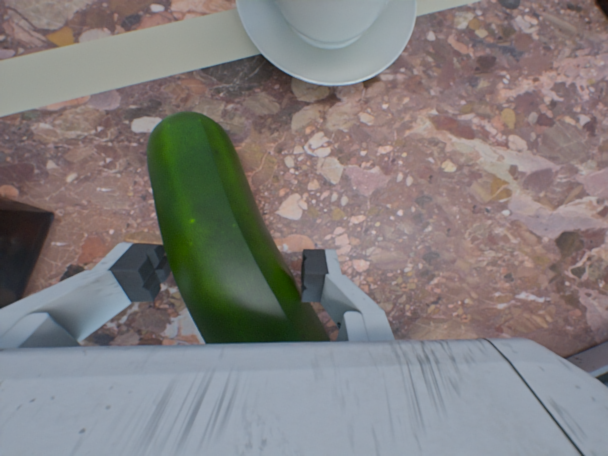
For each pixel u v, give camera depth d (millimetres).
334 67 119
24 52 122
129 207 123
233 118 129
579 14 150
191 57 129
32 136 121
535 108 144
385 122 136
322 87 134
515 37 146
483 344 58
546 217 141
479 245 137
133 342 120
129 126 125
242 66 131
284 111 132
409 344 56
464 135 140
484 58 143
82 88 124
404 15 121
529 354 56
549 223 141
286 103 132
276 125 131
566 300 140
